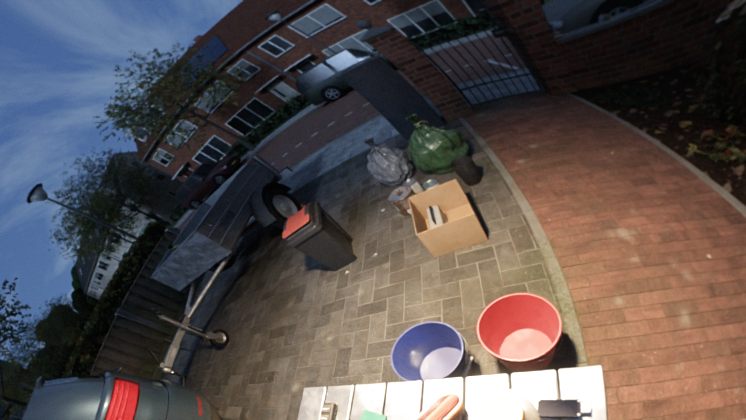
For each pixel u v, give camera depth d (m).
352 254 1.894
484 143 1.416
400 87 1.461
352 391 0.598
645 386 0.551
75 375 3.306
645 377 0.557
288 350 2.054
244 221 2.474
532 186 1.083
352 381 1.537
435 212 1.371
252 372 2.274
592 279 0.795
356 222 2.125
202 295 2.561
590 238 0.812
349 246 1.972
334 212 2.449
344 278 1.939
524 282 1.037
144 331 3.949
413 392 0.497
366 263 1.839
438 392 0.463
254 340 2.457
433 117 1.719
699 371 0.350
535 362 0.776
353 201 2.301
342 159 2.943
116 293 3.833
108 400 1.373
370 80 1.450
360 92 1.618
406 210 1.673
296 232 1.693
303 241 1.747
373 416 0.533
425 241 1.346
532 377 0.357
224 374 2.600
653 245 0.537
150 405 1.519
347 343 1.676
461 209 1.412
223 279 3.790
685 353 0.417
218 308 3.425
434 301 1.357
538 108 1.032
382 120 2.773
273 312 2.426
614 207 0.692
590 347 0.761
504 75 1.351
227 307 3.222
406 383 0.514
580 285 0.835
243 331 2.677
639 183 0.524
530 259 1.036
